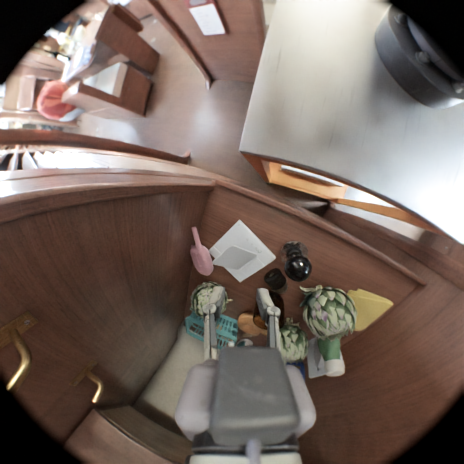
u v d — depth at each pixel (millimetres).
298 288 304
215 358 57
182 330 639
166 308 316
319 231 243
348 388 211
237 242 294
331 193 743
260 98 159
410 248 243
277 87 145
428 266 176
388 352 183
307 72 122
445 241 509
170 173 227
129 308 169
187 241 291
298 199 1015
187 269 360
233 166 1075
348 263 244
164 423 248
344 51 86
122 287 145
